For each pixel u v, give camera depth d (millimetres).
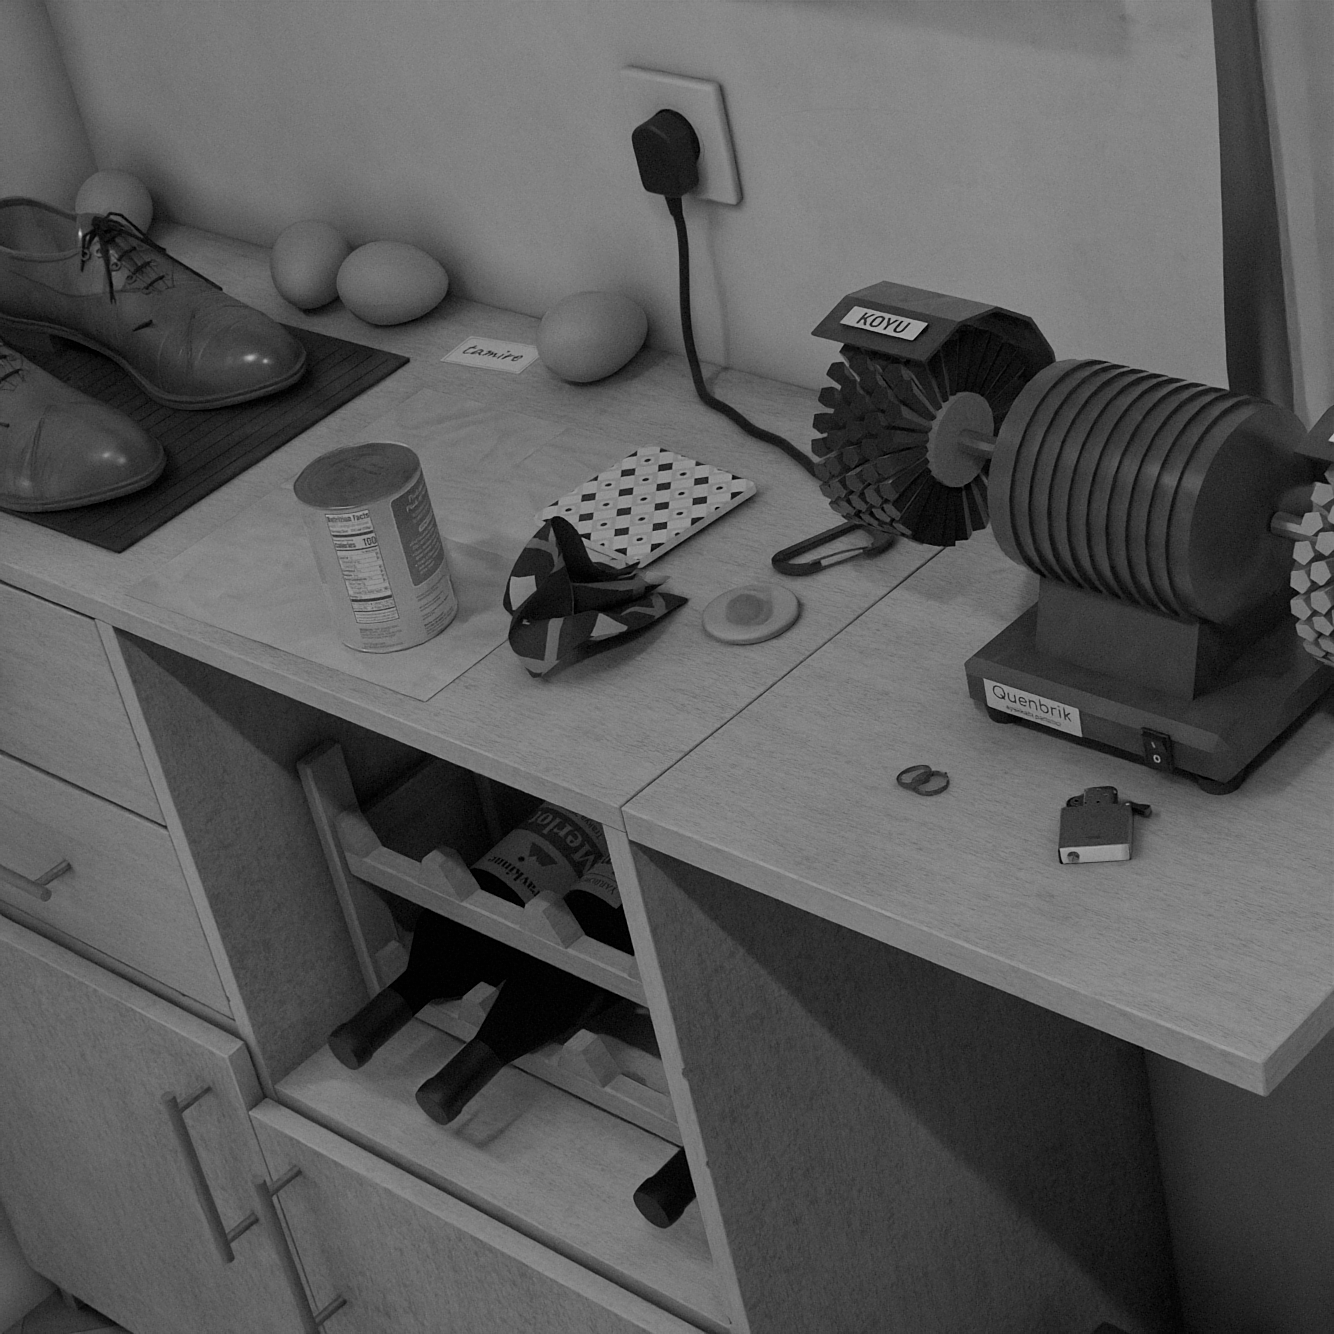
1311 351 1699
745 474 1931
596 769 1695
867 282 1917
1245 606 1550
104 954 2261
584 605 1811
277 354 2115
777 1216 1869
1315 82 1601
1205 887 1511
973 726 1660
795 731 1688
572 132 2037
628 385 2059
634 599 1825
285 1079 2181
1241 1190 2150
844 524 1850
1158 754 1569
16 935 2320
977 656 1643
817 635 1763
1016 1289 2097
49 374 2110
